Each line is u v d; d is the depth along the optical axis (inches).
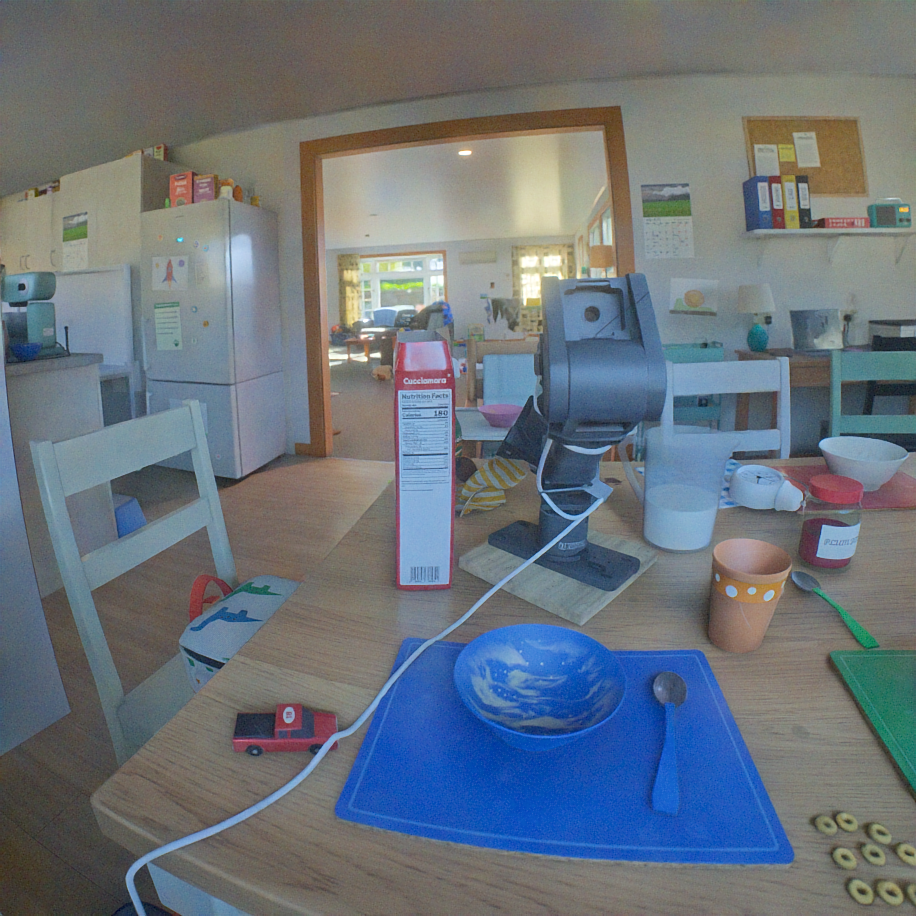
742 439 43.68
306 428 139.18
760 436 43.02
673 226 101.76
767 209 86.11
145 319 123.16
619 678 11.54
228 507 102.50
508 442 26.74
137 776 10.68
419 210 294.75
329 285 507.26
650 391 12.48
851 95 81.67
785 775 8.12
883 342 53.26
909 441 52.82
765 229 86.06
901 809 6.06
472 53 97.56
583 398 13.11
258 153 141.42
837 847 5.91
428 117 122.59
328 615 19.62
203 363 118.03
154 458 34.09
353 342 342.98
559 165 188.50
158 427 35.05
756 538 20.72
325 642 17.71
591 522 26.26
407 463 21.11
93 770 34.22
